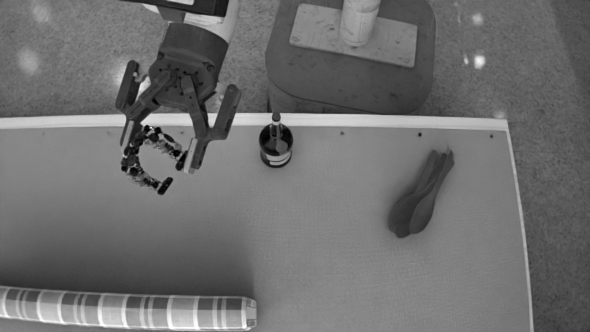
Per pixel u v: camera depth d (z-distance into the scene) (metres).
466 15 1.574
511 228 0.778
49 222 0.770
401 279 0.746
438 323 0.719
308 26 1.161
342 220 0.781
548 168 1.359
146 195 0.792
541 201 1.318
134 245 0.760
